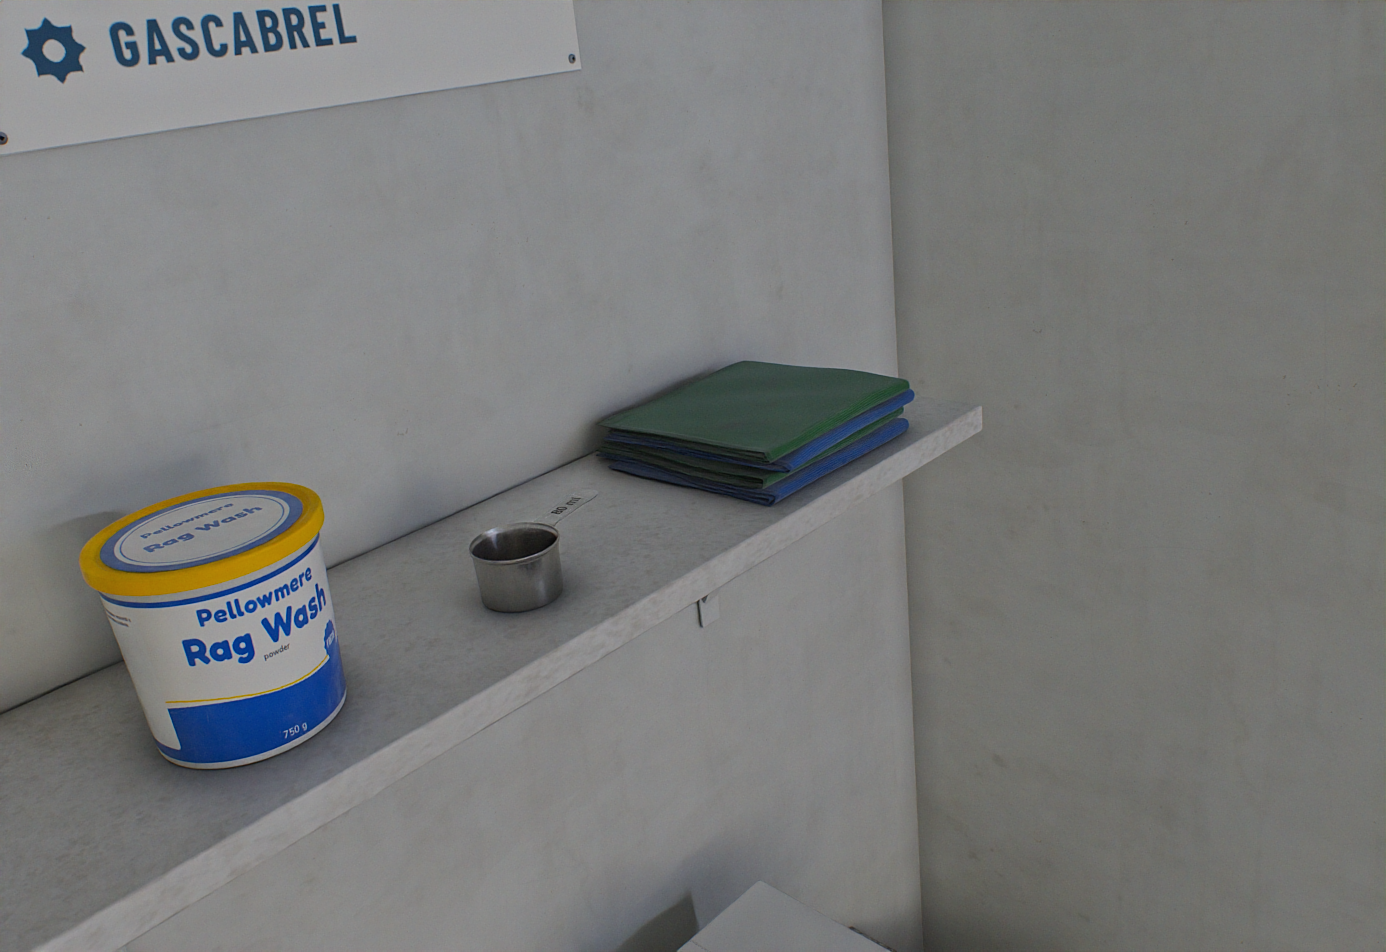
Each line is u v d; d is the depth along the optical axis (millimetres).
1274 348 962
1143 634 1134
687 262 982
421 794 872
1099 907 1282
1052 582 1189
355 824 834
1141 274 1021
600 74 880
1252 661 1064
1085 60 995
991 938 1416
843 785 1302
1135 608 1131
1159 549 1093
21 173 610
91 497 664
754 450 787
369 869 849
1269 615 1038
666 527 778
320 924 826
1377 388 917
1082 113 1012
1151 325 1029
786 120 1043
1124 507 1105
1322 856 1077
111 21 628
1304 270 926
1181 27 933
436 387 821
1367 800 1029
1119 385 1069
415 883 883
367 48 738
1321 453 962
